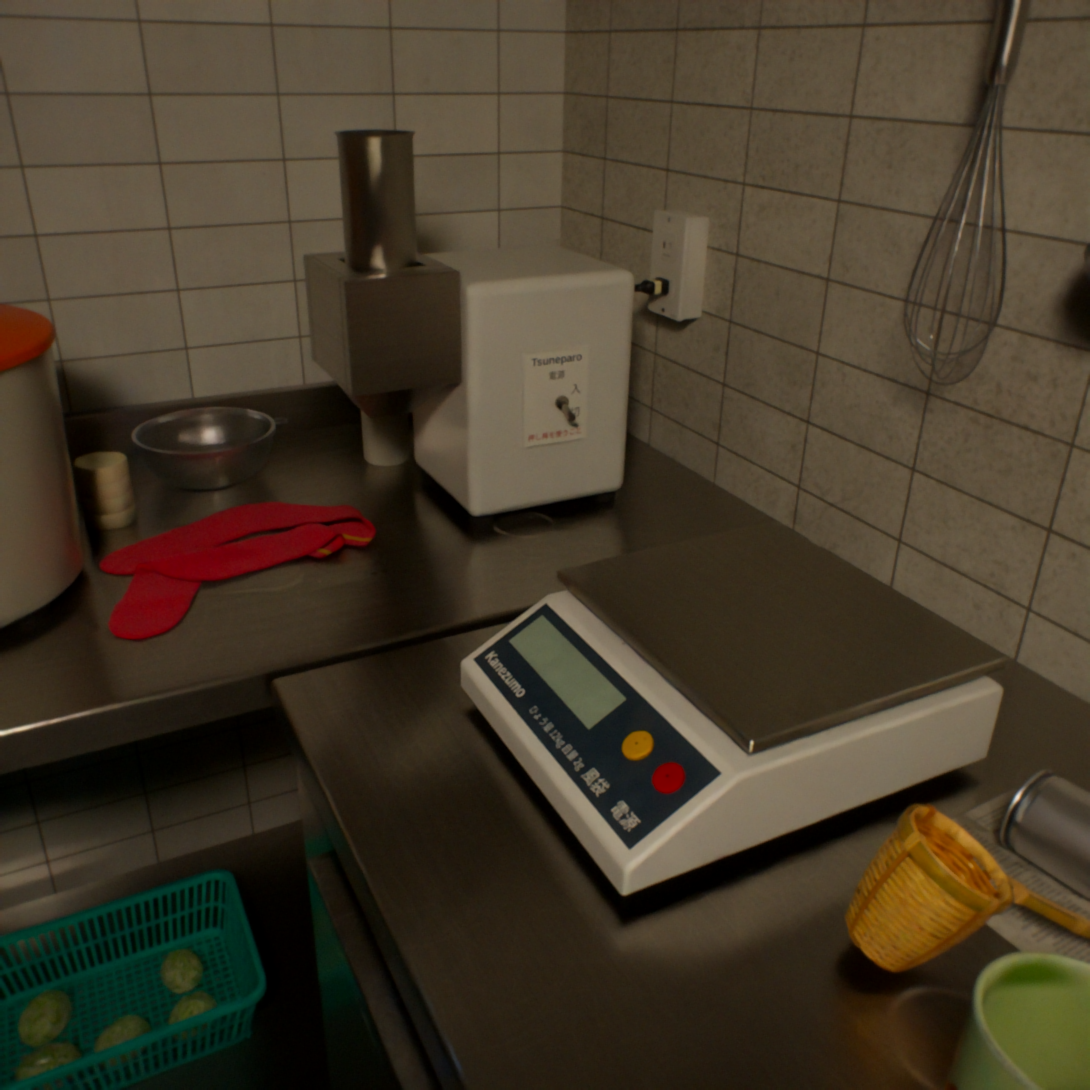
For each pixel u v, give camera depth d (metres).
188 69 1.193
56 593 0.942
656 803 0.635
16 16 1.103
